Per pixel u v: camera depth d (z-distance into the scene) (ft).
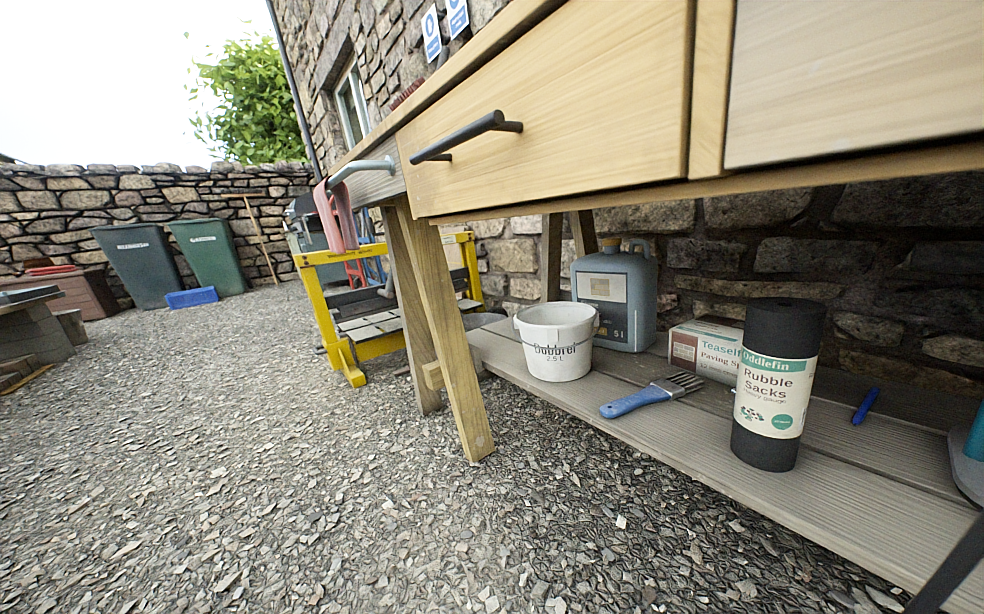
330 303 4.287
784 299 1.267
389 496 2.410
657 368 2.251
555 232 3.748
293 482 2.680
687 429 1.633
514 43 0.860
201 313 10.119
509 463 2.633
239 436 3.409
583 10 0.694
